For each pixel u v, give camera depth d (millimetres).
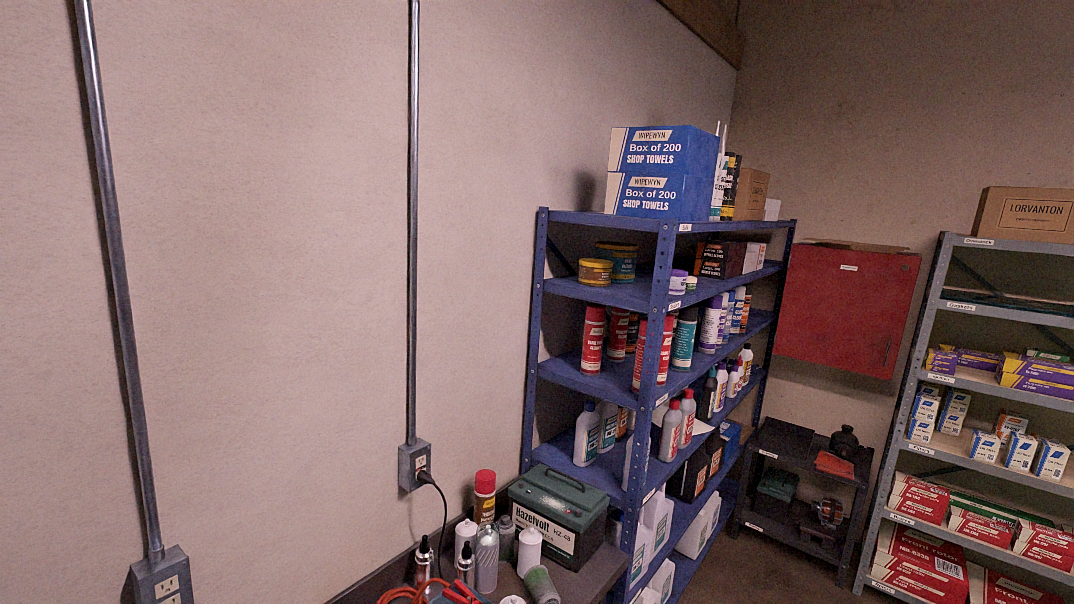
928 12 2276
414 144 1113
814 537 2560
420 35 1096
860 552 2701
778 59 2675
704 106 2518
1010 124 2165
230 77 820
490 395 1552
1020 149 2157
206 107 801
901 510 2253
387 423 1236
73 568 777
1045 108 2094
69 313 715
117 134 720
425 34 1106
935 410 2122
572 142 1644
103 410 769
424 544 1293
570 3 1495
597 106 1724
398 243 1157
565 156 1628
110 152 702
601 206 1879
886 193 2470
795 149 2688
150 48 731
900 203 2441
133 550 840
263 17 842
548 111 1511
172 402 844
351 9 961
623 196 1461
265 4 840
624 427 1890
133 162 740
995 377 2060
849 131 2527
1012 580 2296
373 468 1228
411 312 1205
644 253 2277
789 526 2662
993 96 2185
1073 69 2029
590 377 1586
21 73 633
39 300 687
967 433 2307
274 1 850
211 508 930
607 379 1579
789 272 2506
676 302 1428
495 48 1284
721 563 2544
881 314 2292
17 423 694
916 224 2415
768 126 2753
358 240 1071
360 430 1174
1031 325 2216
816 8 2537
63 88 666
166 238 792
